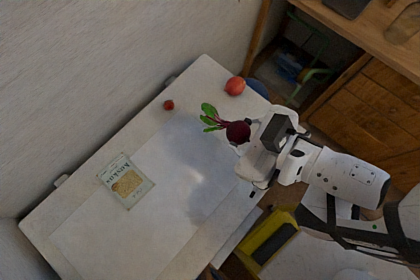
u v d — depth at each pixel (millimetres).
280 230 1296
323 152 464
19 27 456
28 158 708
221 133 859
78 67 627
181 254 736
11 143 624
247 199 789
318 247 786
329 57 1800
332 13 1035
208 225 763
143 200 783
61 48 553
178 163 823
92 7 544
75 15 526
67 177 825
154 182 802
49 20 490
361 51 1548
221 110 887
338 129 1537
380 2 1058
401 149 1302
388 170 1494
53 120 684
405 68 958
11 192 750
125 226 758
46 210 770
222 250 756
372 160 1529
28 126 629
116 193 764
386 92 1118
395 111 1158
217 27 1073
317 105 1538
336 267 768
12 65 493
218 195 792
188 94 905
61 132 743
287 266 767
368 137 1407
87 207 774
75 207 774
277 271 762
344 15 1019
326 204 498
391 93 1107
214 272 1296
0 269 623
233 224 765
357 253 782
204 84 919
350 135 1501
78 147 866
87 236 748
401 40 996
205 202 784
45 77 571
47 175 835
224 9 1013
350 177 429
